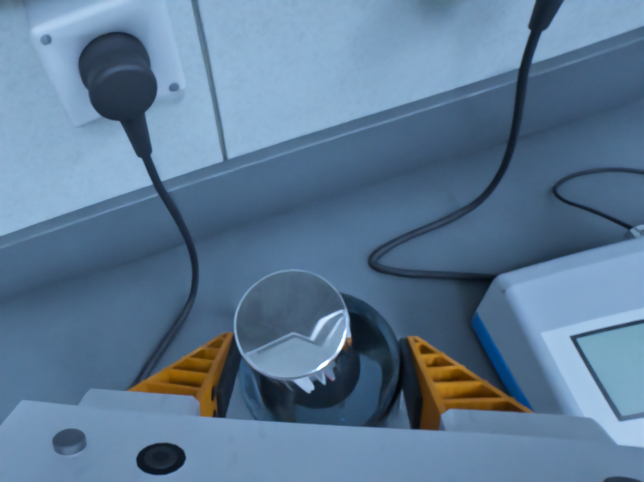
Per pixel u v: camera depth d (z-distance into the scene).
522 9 0.351
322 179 0.451
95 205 0.455
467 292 0.385
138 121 0.296
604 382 0.273
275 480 0.079
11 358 0.490
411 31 0.356
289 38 0.353
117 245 0.484
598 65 0.383
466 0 0.285
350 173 0.450
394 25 0.351
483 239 0.402
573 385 0.277
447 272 0.393
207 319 0.449
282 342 0.109
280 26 0.344
